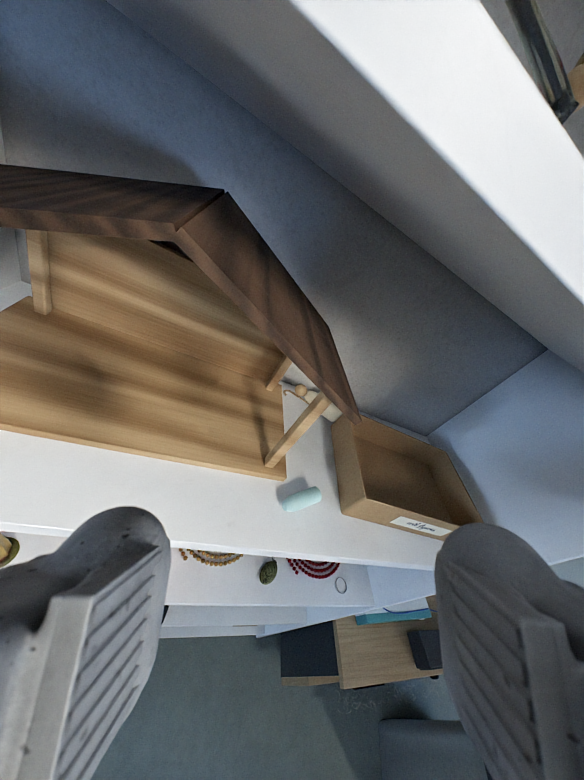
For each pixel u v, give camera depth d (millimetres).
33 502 185
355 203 282
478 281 233
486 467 462
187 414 293
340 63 50
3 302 281
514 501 409
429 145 57
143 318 317
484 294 318
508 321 397
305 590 510
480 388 497
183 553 444
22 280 314
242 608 674
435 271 338
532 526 380
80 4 187
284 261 319
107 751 635
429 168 69
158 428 263
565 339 190
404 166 81
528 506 392
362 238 306
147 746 668
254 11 54
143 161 248
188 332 336
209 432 291
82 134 233
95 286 286
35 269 253
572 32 210
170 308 312
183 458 255
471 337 414
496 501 431
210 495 253
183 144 242
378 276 338
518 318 299
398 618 743
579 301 85
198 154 248
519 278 114
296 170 260
